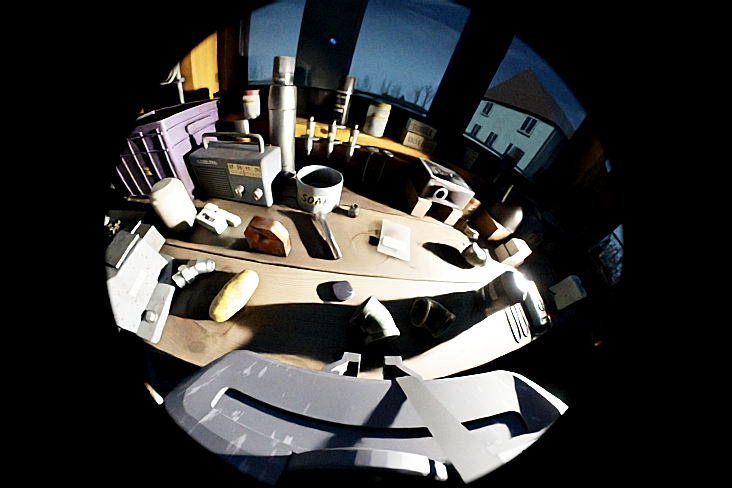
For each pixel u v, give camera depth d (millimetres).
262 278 258
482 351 265
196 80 228
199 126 241
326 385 71
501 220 482
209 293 209
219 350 167
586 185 603
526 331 319
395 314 282
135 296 115
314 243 333
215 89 320
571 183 521
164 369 450
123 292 93
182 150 224
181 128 198
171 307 167
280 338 210
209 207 282
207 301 201
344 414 52
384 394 67
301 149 459
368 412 54
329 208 387
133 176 188
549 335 1030
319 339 226
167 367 468
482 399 53
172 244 228
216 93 334
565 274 1016
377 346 240
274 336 209
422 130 462
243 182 299
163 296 159
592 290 663
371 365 219
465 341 274
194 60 178
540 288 453
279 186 378
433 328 242
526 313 361
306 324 235
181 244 235
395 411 54
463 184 430
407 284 329
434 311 247
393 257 363
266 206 360
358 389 70
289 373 75
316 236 345
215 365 60
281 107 291
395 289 315
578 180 474
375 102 396
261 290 245
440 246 430
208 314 190
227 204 331
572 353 721
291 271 282
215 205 319
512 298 254
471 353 260
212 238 269
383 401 61
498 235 493
